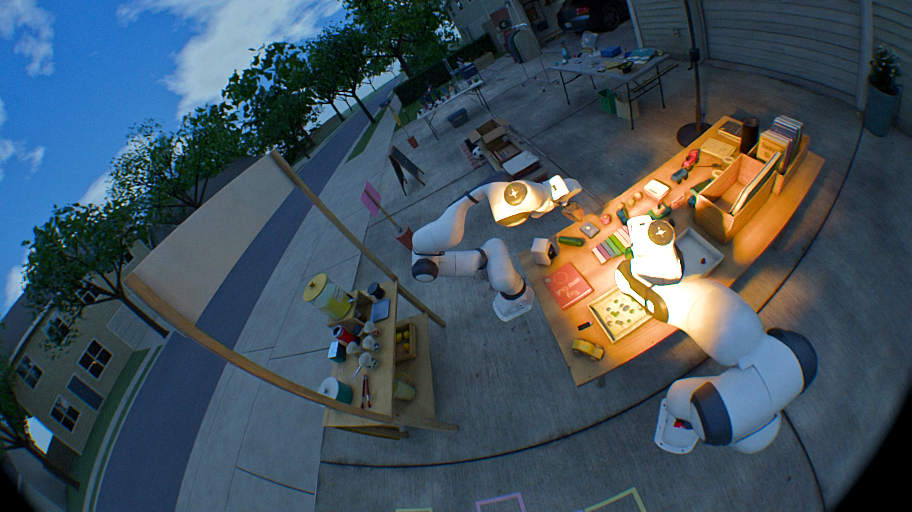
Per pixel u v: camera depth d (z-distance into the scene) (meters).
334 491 0.903
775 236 0.475
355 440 1.275
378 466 1.051
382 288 1.580
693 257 0.710
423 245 0.794
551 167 2.848
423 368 1.351
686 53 2.657
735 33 1.771
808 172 0.437
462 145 4.823
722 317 0.187
